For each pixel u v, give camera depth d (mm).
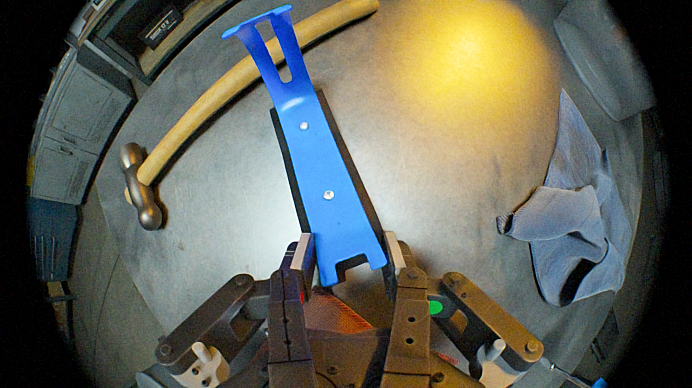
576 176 187
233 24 225
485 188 192
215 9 1041
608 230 176
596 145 191
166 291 185
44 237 527
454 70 207
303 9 224
